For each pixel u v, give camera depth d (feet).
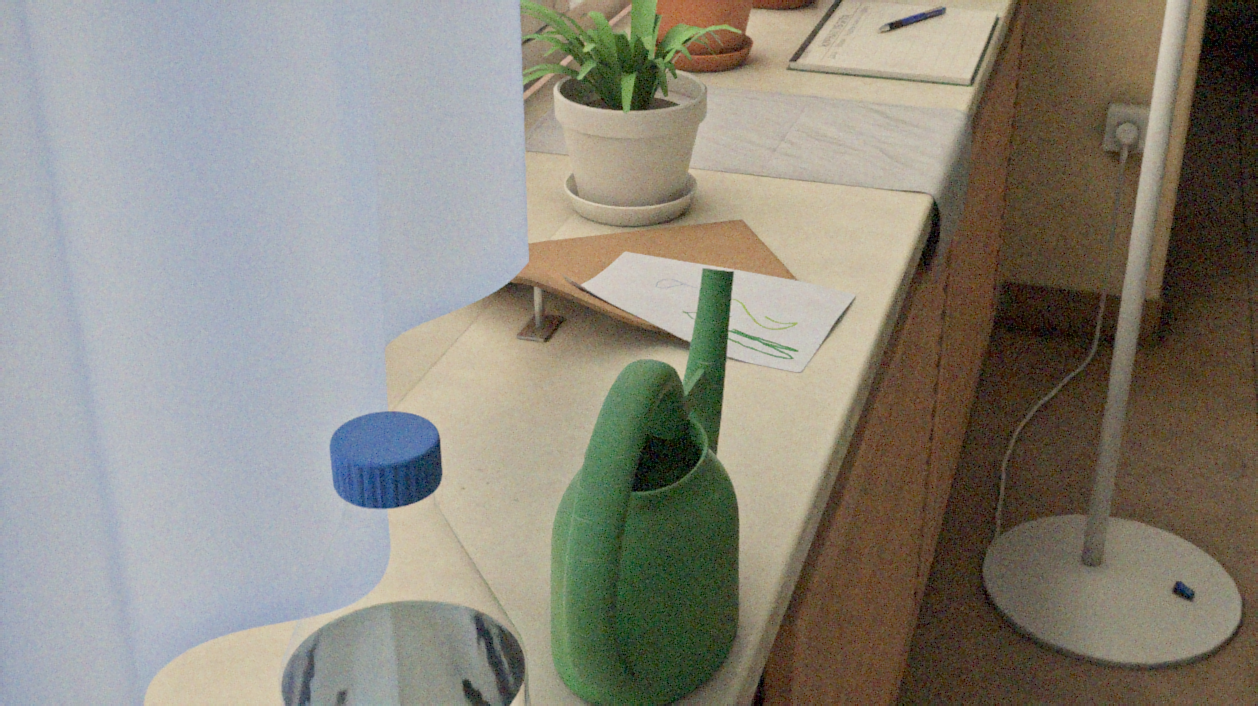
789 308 4.248
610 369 3.973
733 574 2.895
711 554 2.781
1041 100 9.264
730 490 2.905
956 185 5.388
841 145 5.403
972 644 7.102
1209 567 7.533
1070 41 9.066
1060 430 8.788
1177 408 9.007
